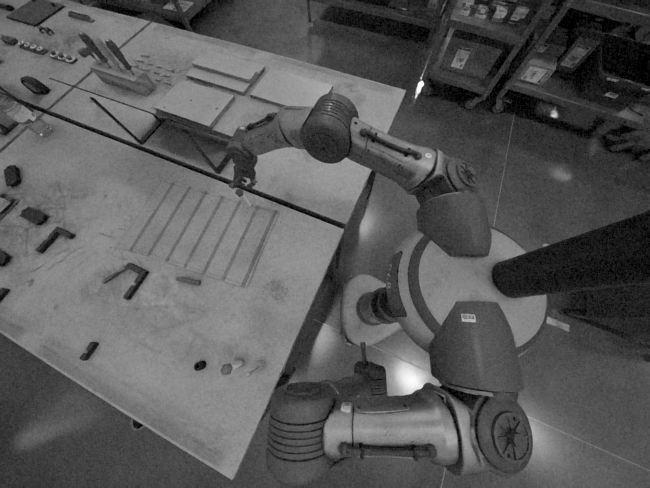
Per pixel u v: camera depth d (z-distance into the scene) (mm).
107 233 753
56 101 988
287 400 249
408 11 2258
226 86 978
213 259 715
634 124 1673
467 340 274
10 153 880
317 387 286
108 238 746
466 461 233
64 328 647
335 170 835
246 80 979
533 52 1589
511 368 259
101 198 801
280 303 669
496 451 236
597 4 1287
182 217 768
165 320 654
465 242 312
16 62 1085
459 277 300
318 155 371
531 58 1621
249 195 800
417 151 352
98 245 738
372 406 265
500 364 258
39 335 641
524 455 237
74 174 840
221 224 758
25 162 863
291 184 815
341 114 328
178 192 804
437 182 371
